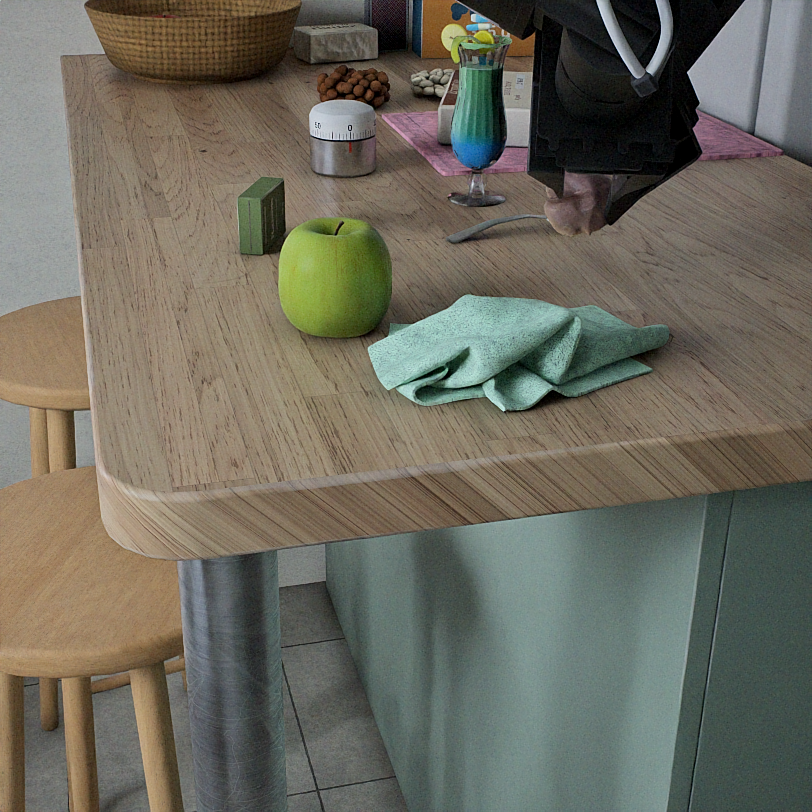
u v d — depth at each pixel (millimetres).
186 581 731
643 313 852
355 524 654
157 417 701
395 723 1703
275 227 974
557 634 1028
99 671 956
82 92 1481
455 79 1347
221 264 935
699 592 776
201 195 1098
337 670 1952
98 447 670
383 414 708
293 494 637
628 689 893
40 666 950
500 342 708
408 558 1525
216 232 1004
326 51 1651
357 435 684
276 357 779
